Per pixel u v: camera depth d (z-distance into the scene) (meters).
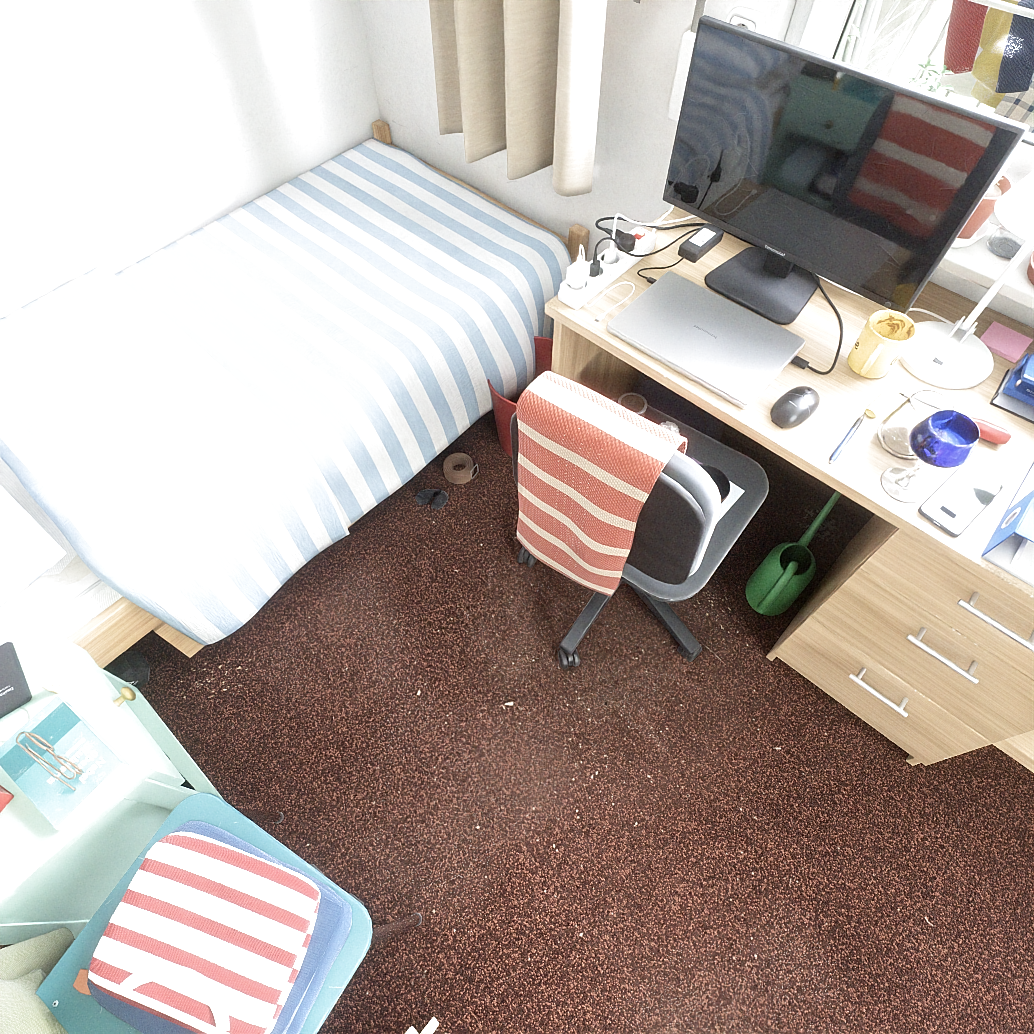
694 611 1.731
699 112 1.161
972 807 1.470
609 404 0.898
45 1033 0.891
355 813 1.471
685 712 1.588
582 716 1.584
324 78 2.005
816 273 1.207
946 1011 1.274
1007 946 1.330
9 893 0.979
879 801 1.478
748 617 1.721
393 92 2.107
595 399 0.901
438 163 2.181
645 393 1.737
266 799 1.488
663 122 1.522
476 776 1.512
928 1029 1.259
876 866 1.408
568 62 1.297
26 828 1.025
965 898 1.376
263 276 1.772
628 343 1.233
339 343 1.631
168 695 1.618
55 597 1.303
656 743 1.549
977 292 1.292
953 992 1.290
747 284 1.303
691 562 0.992
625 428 0.872
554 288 1.863
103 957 0.906
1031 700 1.101
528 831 1.449
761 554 1.822
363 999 1.289
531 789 1.496
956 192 0.969
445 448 2.030
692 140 1.205
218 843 0.986
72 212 1.703
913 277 1.090
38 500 1.350
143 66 1.633
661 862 1.415
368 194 1.976
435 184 2.003
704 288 1.290
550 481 1.028
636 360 1.214
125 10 1.540
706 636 1.693
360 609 1.739
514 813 1.469
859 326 1.254
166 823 1.055
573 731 1.565
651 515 0.949
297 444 1.441
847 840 1.436
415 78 1.995
